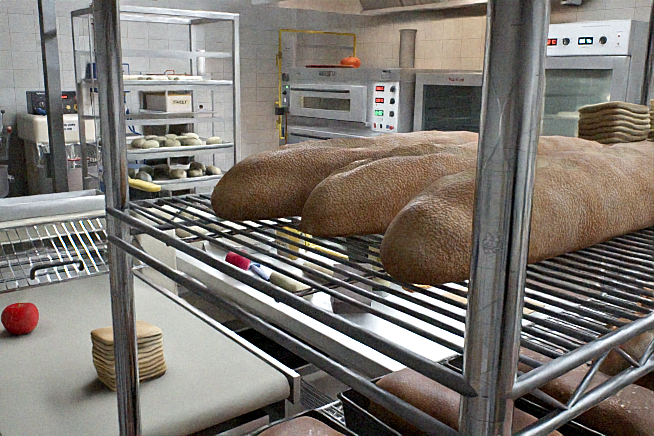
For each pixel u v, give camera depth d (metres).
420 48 5.454
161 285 1.933
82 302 1.631
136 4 5.696
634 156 0.582
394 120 4.475
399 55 5.292
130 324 0.671
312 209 0.523
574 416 0.321
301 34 6.761
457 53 5.145
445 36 5.221
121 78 0.620
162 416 1.098
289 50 5.465
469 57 5.055
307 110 5.208
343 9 5.646
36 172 5.109
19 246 1.783
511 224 0.261
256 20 6.502
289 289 1.733
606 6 4.135
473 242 0.274
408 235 0.410
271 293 0.405
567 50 3.496
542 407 0.743
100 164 5.753
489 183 0.261
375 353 1.404
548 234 0.448
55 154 2.918
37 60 5.262
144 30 5.785
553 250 0.458
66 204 1.811
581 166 0.502
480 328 0.275
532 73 0.248
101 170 5.379
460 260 0.407
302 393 1.886
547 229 0.447
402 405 0.321
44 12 2.780
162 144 2.969
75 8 5.375
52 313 1.555
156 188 1.881
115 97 0.616
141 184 1.916
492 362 0.275
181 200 0.680
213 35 6.228
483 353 0.275
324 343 1.507
